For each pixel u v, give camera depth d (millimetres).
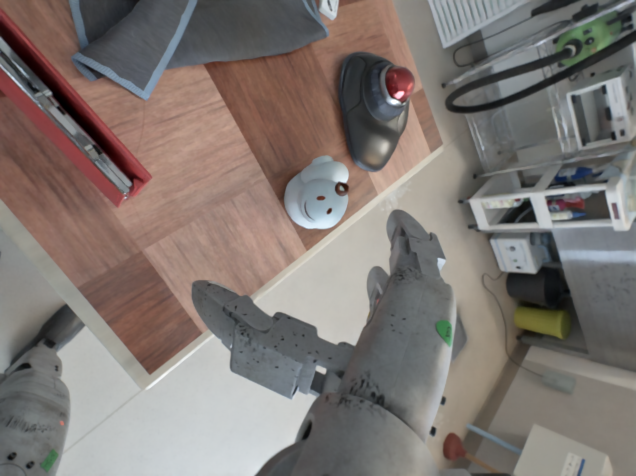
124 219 233
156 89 247
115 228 229
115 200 207
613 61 1596
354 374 128
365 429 103
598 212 1550
